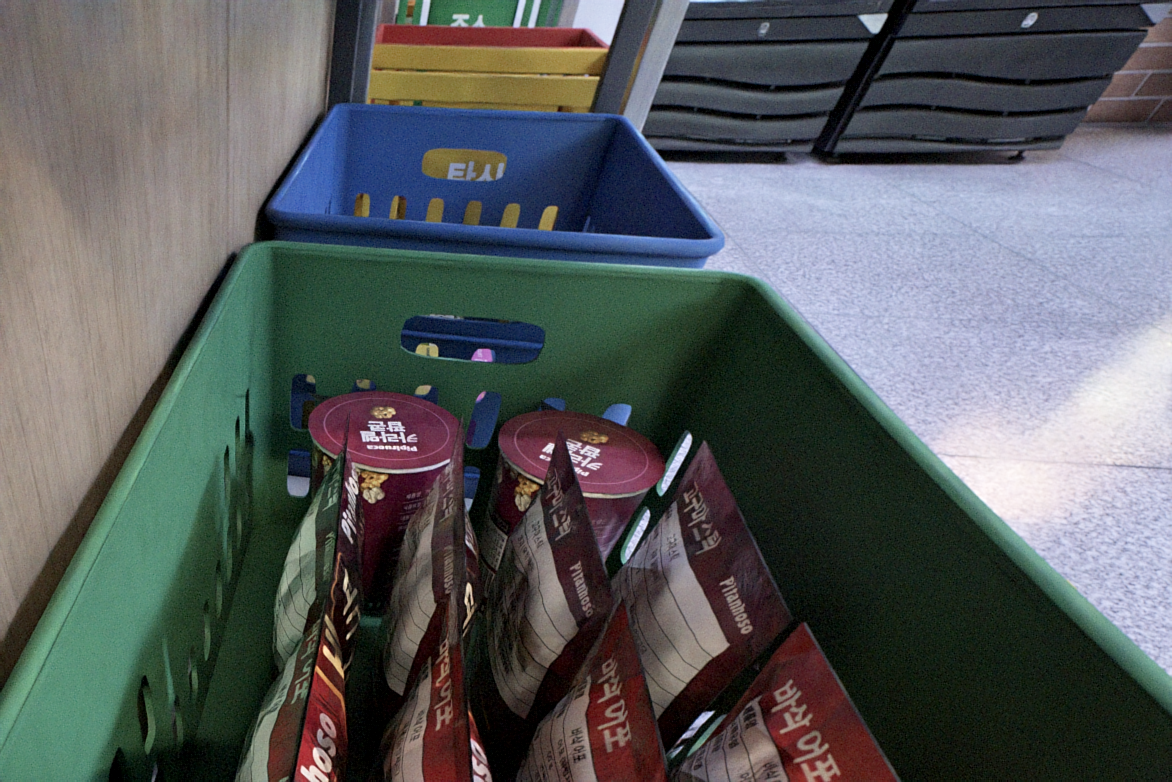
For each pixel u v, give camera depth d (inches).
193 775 19.38
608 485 18.85
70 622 9.73
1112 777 9.20
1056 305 61.78
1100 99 105.50
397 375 22.58
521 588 16.09
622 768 10.83
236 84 18.02
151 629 14.10
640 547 17.50
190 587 17.26
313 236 23.17
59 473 10.79
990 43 86.86
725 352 19.60
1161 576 36.98
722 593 14.08
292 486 29.58
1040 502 41.56
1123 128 105.57
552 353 21.33
